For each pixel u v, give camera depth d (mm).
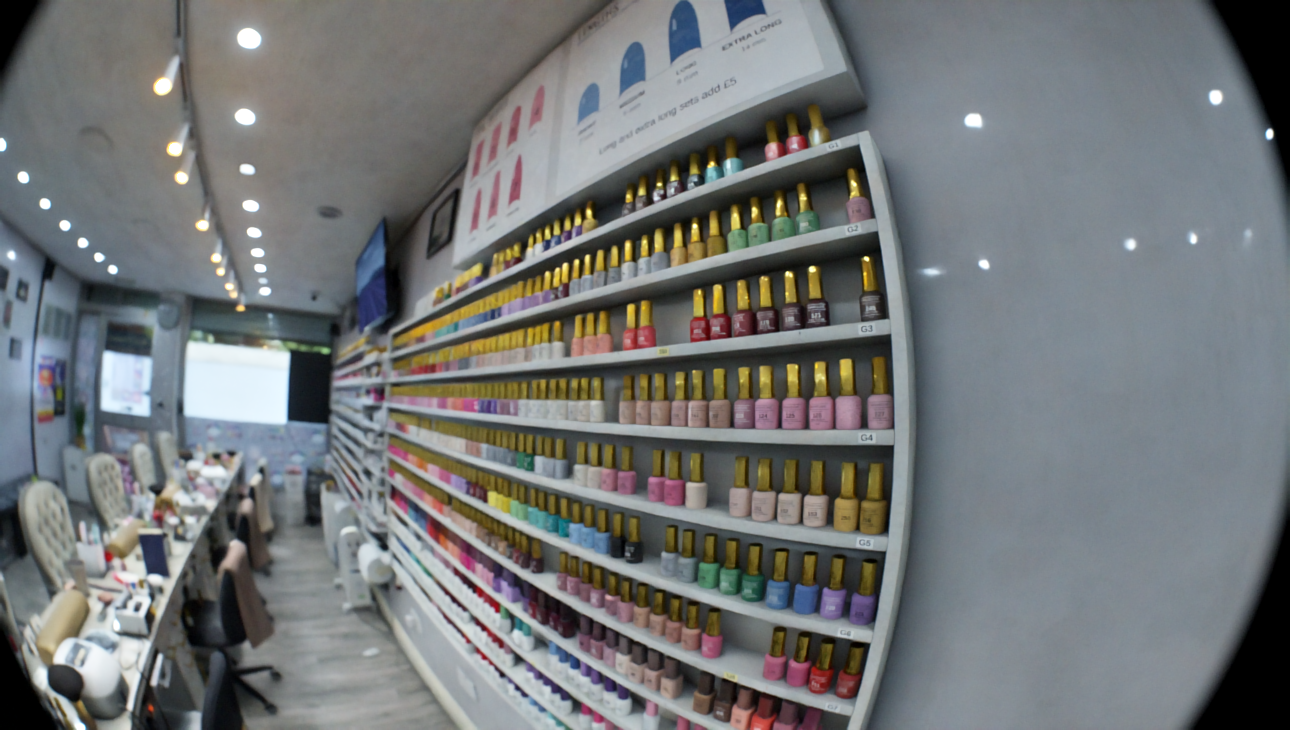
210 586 1209
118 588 458
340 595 2292
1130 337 221
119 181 904
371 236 2108
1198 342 136
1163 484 160
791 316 489
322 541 3237
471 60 991
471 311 1167
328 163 1401
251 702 895
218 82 736
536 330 895
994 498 332
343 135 1239
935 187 410
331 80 939
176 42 462
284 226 1916
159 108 680
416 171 1583
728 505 575
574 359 764
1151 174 174
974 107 359
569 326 904
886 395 401
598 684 660
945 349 399
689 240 690
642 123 676
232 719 403
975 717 255
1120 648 135
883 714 349
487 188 1123
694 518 543
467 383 1265
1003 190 344
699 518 537
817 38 439
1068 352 285
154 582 593
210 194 1355
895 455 370
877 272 464
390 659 1701
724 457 602
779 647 435
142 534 664
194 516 1255
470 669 1199
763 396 506
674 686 533
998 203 350
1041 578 262
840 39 457
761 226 529
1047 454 292
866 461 452
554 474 795
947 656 319
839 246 461
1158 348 188
